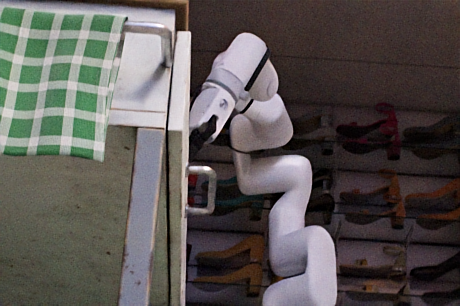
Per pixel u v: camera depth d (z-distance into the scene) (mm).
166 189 1026
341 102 4012
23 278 1257
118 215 1078
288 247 2078
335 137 3792
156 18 975
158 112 917
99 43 872
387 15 3494
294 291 2019
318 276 2007
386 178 3864
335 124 3984
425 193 3738
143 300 818
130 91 927
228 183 3721
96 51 868
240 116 2130
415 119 4018
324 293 1998
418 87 3889
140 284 825
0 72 849
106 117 859
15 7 892
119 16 887
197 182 3810
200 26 3604
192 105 1772
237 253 3581
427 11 3464
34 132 823
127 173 990
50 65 864
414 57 3712
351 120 3999
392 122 3915
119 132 919
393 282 3527
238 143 2117
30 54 874
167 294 1283
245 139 2110
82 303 1327
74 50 869
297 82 3898
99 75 856
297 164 2142
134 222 855
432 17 3492
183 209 1135
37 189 1031
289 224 2128
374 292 3365
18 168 992
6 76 851
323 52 3711
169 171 994
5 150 813
